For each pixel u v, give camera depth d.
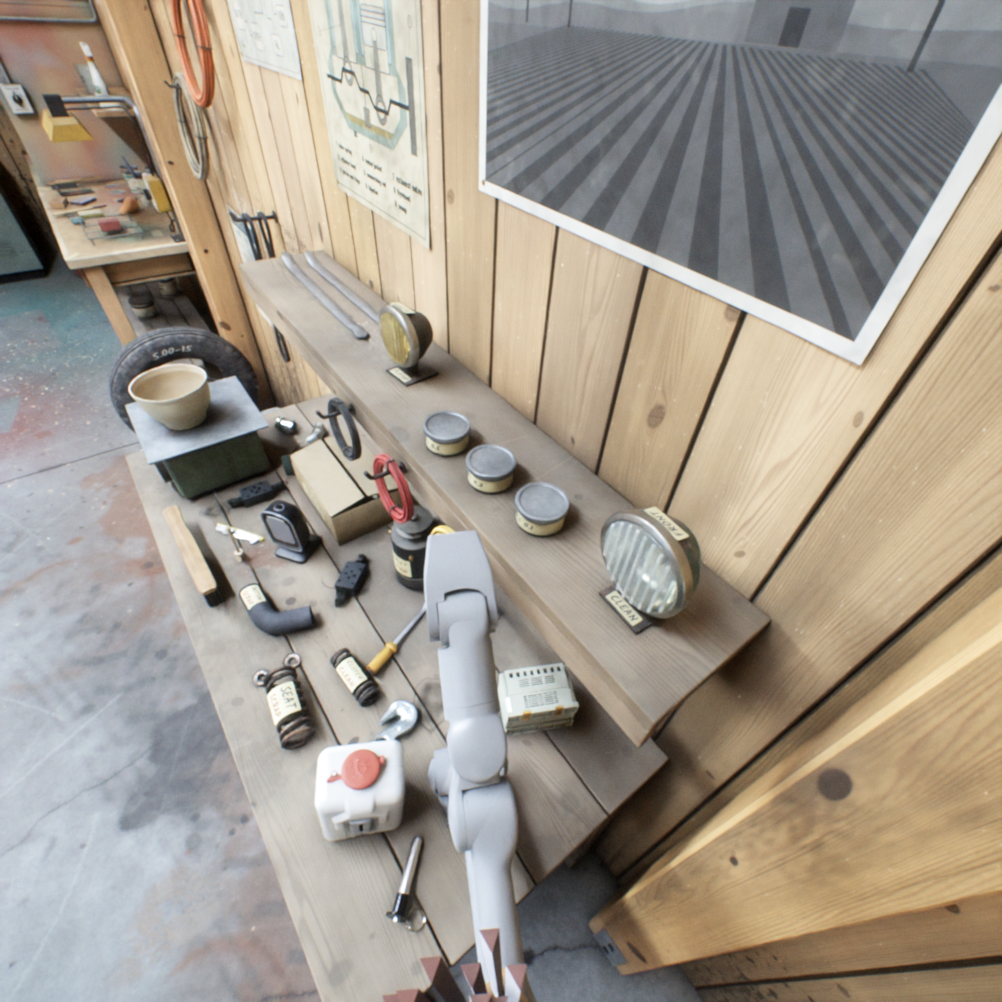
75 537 2.273
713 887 0.764
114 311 2.514
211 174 2.081
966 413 0.409
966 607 0.466
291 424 1.515
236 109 1.526
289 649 1.052
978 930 0.589
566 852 0.836
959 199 0.362
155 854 1.493
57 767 1.634
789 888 0.613
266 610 1.063
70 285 3.945
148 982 1.306
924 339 0.412
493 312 0.881
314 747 0.923
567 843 0.845
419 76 0.783
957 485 0.433
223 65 1.466
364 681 1.015
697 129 0.484
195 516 1.285
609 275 0.644
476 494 0.773
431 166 0.853
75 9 2.631
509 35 0.618
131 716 1.757
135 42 1.850
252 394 2.624
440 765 0.789
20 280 3.937
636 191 0.562
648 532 0.536
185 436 1.235
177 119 1.959
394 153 0.923
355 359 1.018
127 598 2.076
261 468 1.377
